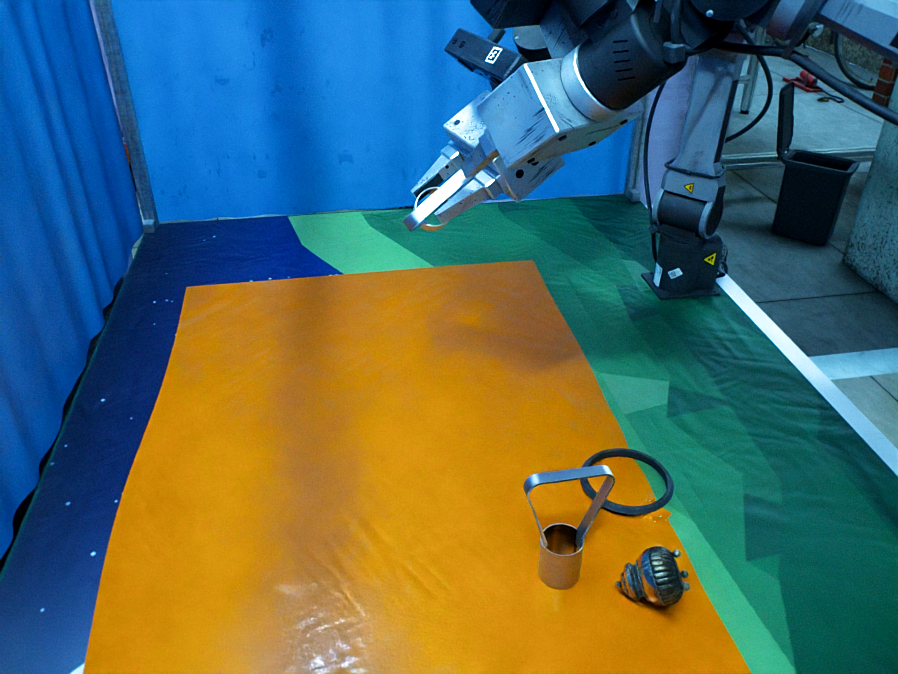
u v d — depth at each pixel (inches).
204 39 47.40
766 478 31.58
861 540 28.74
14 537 43.62
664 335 40.83
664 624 25.59
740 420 34.78
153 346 39.88
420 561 27.85
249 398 36.07
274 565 27.68
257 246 49.87
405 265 47.63
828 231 115.89
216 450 32.96
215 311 42.82
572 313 42.75
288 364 38.45
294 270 47.05
